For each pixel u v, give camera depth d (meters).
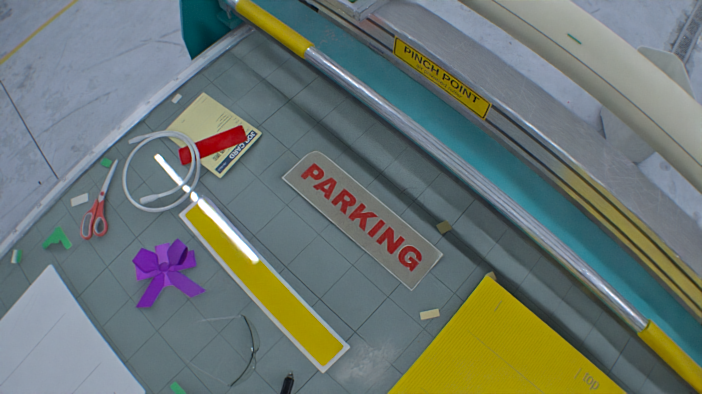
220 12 1.205
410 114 0.895
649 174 2.078
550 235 0.669
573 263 0.654
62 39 2.404
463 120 0.892
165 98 1.133
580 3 2.548
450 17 2.436
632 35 2.467
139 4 2.492
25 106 2.208
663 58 1.814
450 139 0.875
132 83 2.248
